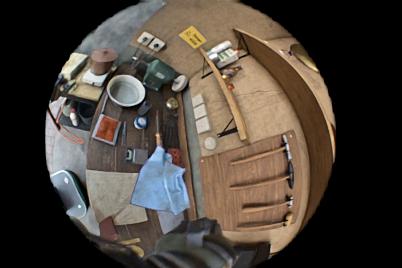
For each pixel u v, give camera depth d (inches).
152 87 24.48
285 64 5.99
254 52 13.27
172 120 28.17
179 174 21.58
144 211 13.41
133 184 14.28
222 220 15.02
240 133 10.63
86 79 9.33
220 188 17.56
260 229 8.88
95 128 10.76
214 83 23.80
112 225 5.74
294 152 9.34
